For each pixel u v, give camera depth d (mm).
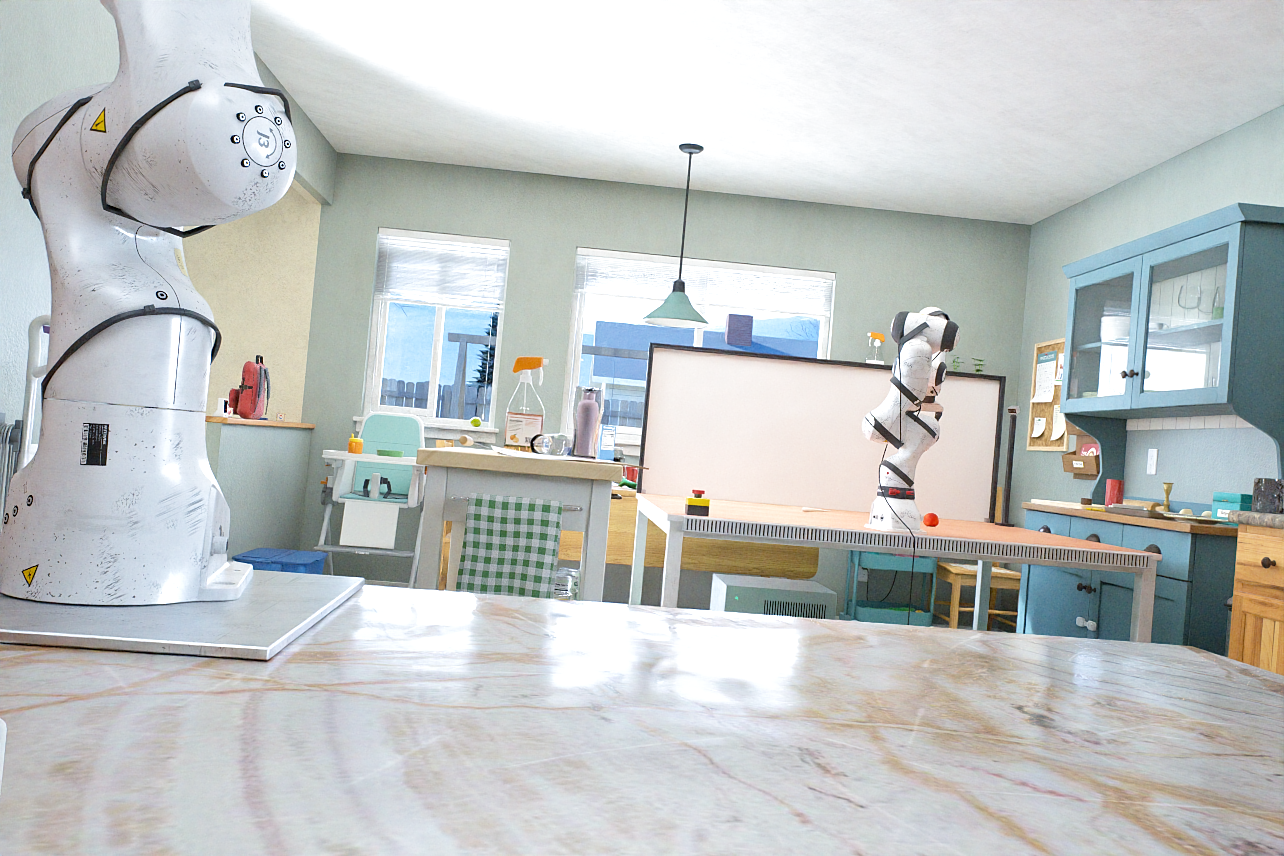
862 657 818
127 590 723
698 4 3439
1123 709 709
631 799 441
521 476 2284
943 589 5928
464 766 465
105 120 723
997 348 5967
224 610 737
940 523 4094
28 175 772
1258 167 3973
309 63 4337
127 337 731
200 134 692
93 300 727
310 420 5695
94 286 730
